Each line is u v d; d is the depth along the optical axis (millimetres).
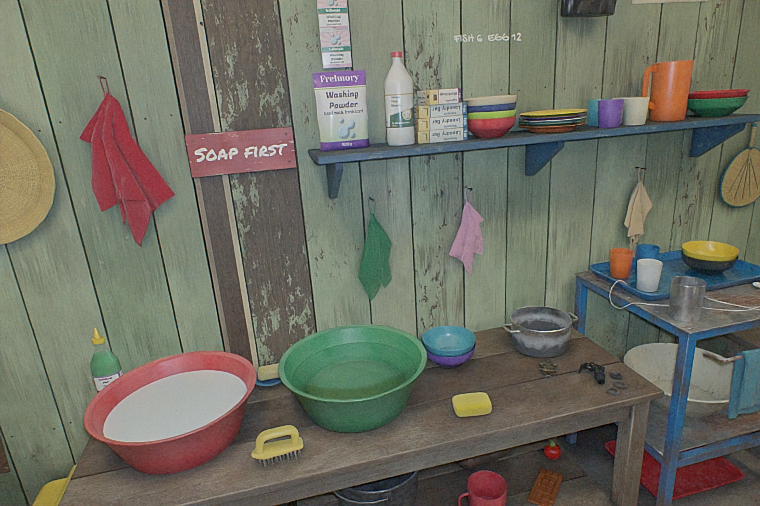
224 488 1124
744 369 1390
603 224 1825
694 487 1757
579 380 1438
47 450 1547
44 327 1438
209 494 1109
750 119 1585
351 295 1655
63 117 1299
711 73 1756
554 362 1539
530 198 1718
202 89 1362
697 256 1681
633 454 1440
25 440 1520
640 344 2045
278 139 1435
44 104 1280
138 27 1283
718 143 1715
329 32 1388
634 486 1482
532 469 1680
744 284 1618
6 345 1427
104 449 1281
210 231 1478
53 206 1352
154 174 1365
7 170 1295
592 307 1925
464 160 1614
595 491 1573
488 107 1392
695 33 1692
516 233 1745
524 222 1740
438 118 1403
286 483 1138
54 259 1392
